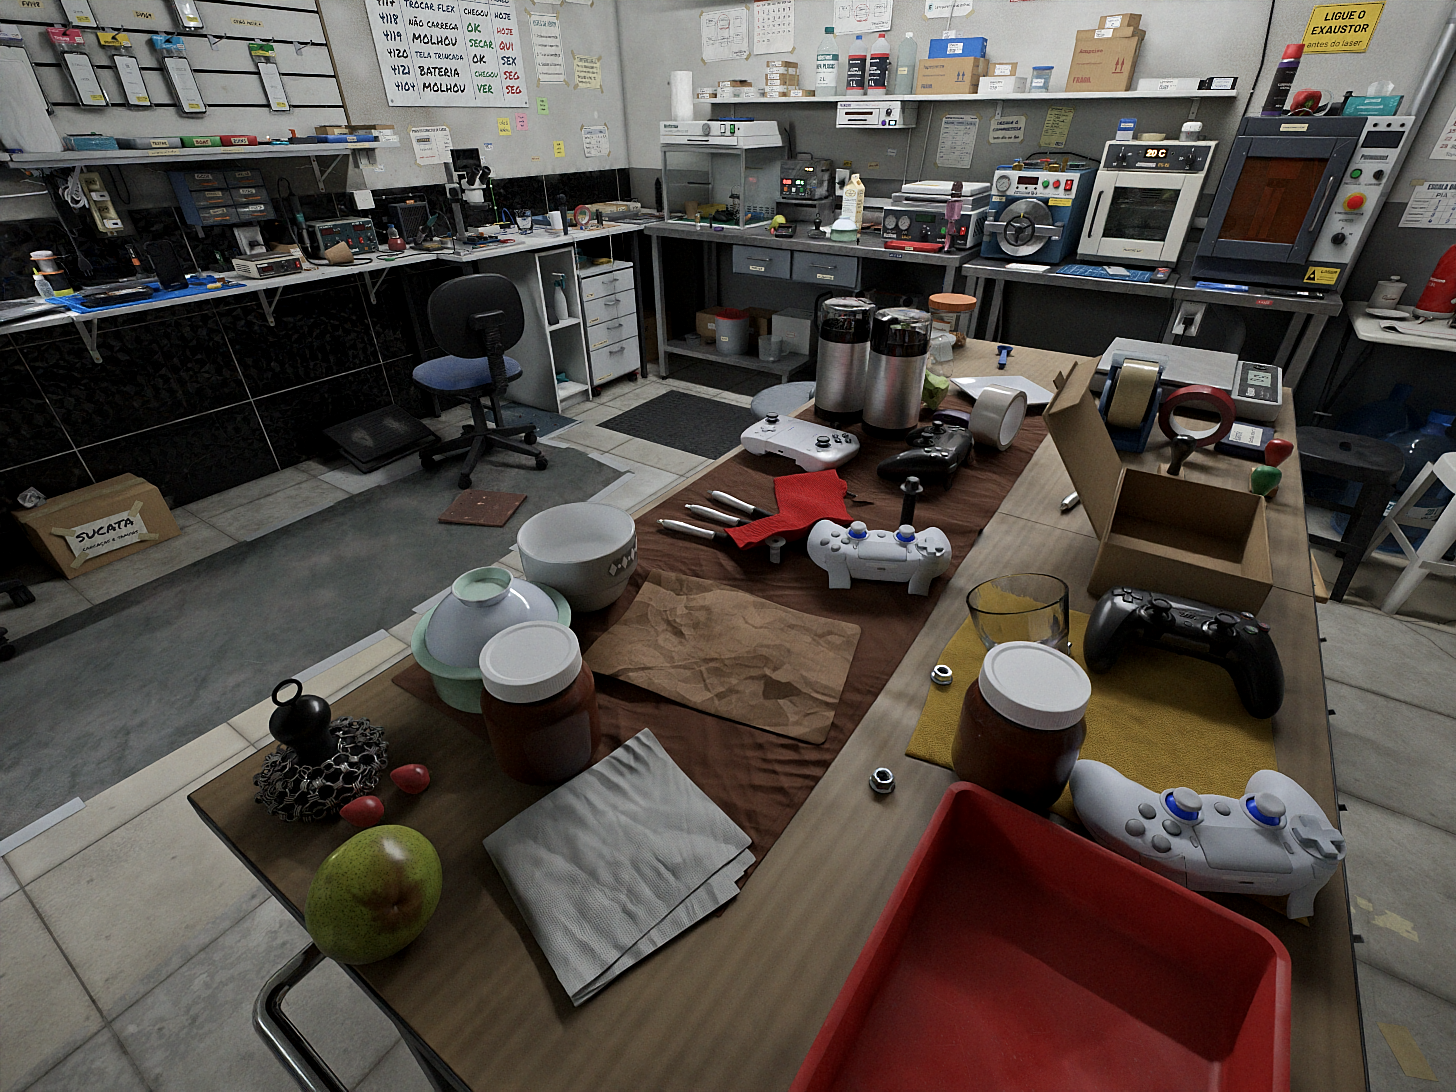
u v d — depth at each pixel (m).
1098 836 0.467
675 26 3.637
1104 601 0.657
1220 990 0.402
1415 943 1.288
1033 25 2.805
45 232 2.191
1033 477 0.980
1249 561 0.749
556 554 0.747
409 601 2.200
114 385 2.449
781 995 0.404
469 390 2.709
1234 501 0.810
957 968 0.414
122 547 2.413
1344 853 0.430
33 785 1.598
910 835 0.494
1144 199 2.799
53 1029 1.172
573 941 0.424
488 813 0.510
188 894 1.374
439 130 3.156
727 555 0.805
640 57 3.827
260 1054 1.140
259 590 2.253
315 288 2.911
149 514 2.455
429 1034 0.387
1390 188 2.420
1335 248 2.256
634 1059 0.377
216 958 1.270
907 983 0.407
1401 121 2.050
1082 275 2.579
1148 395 1.009
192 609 2.167
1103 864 0.428
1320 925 0.438
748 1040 0.385
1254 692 0.579
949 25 2.964
